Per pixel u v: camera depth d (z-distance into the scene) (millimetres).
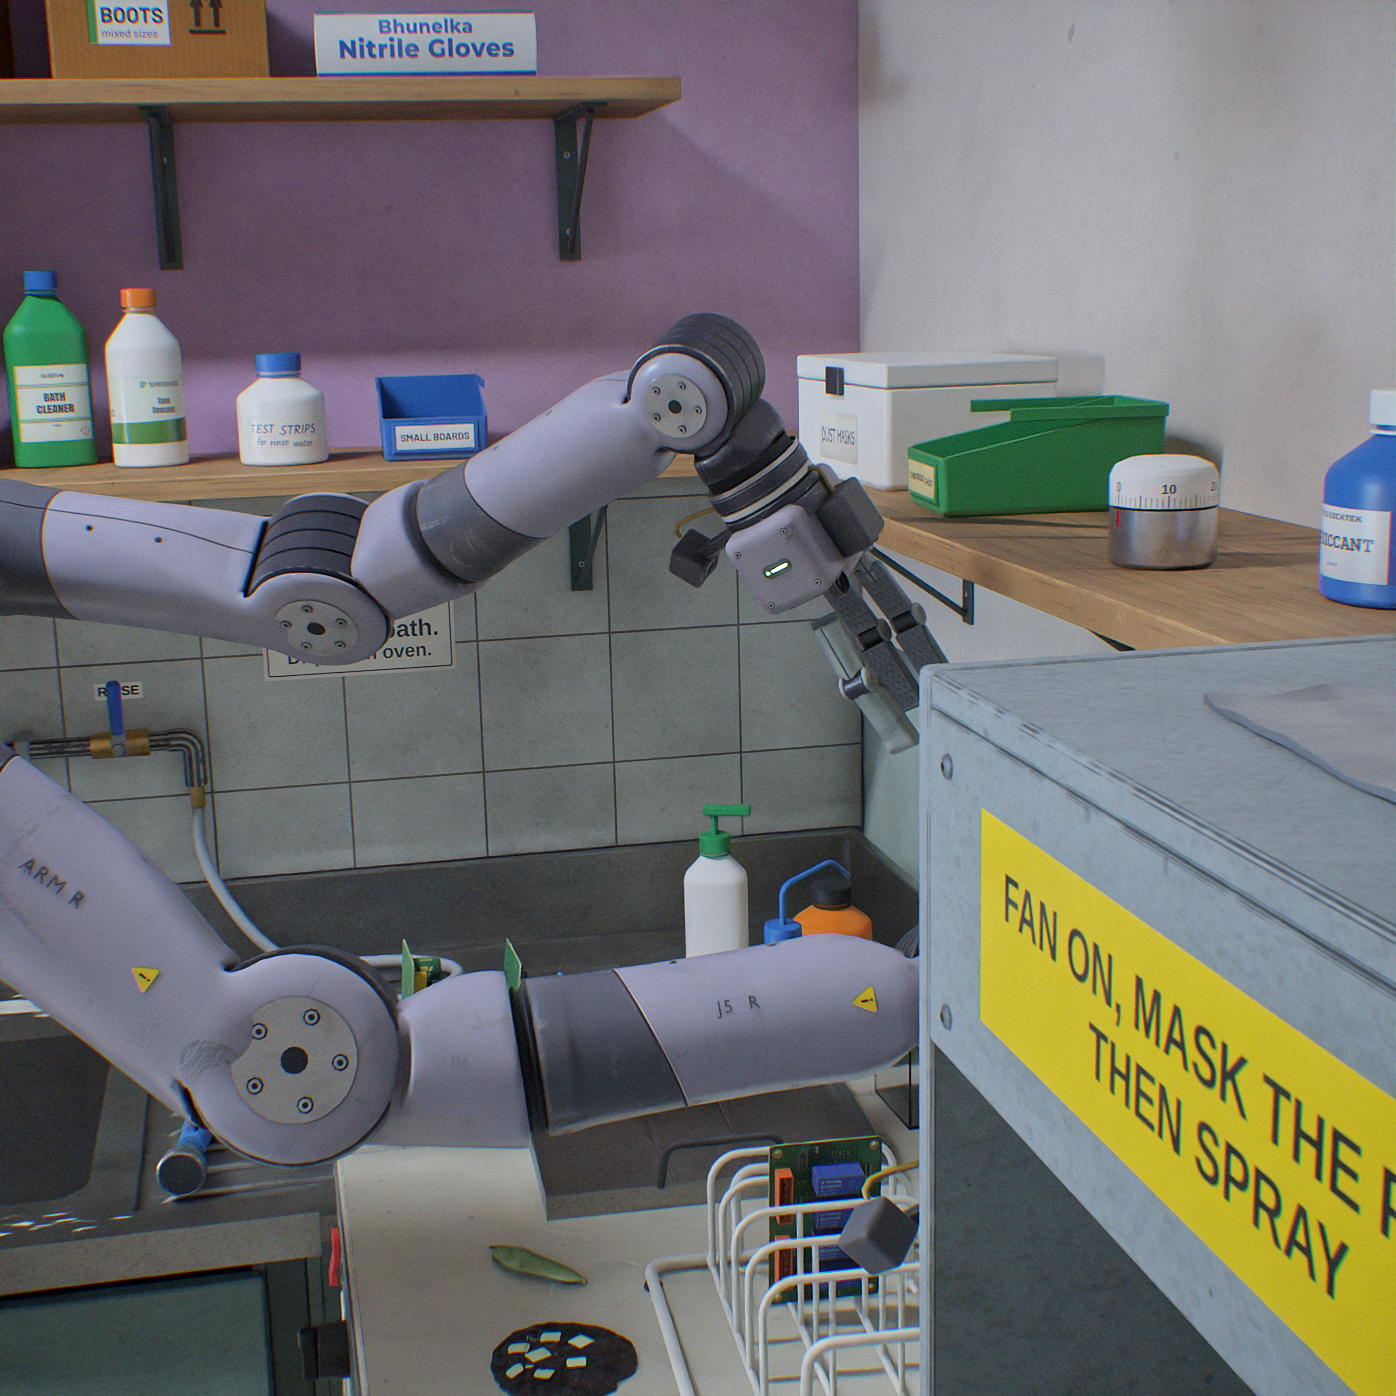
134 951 862
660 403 1136
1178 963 387
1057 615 1125
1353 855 352
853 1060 909
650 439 1154
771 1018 899
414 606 1282
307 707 2199
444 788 2250
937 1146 551
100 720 2154
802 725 2325
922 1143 556
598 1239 1345
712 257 2201
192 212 2077
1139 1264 416
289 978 869
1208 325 1437
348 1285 1321
